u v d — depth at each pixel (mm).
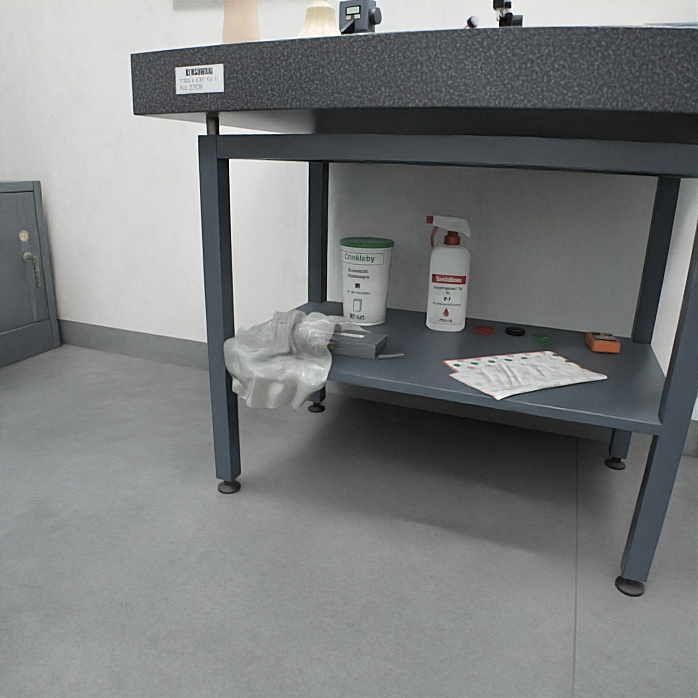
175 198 1698
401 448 1363
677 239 1225
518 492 1183
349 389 1657
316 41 747
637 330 1178
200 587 886
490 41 667
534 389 896
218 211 965
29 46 1743
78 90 1719
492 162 775
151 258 1800
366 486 1195
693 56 591
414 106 726
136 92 876
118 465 1242
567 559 972
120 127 1699
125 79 1642
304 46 755
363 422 1498
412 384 922
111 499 1113
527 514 1105
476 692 709
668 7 1096
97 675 711
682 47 593
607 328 1341
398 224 1462
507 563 962
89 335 2003
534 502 1146
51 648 747
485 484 1212
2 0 1732
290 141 877
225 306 1029
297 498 1144
